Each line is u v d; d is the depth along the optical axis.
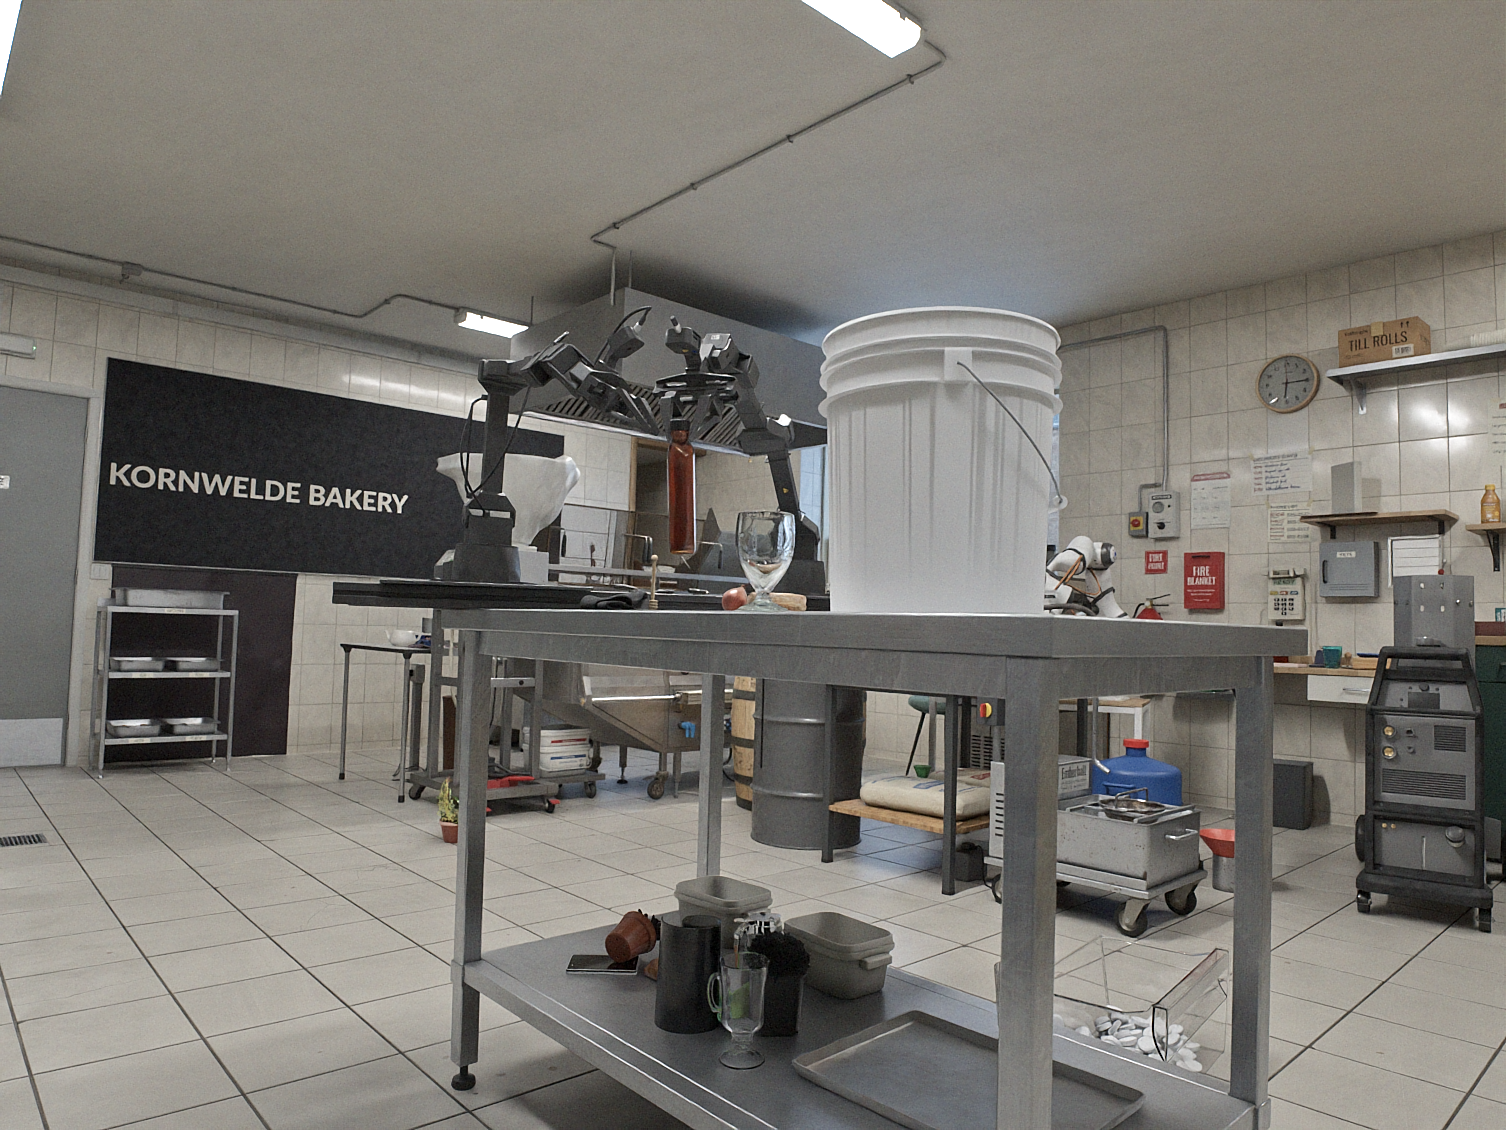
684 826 4.229
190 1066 1.816
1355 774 4.536
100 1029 1.955
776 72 3.230
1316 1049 2.034
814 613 1.118
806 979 1.722
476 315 5.812
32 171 4.032
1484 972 2.513
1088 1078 1.350
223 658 5.730
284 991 2.212
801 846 3.842
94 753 5.272
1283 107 3.316
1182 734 5.165
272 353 5.966
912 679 1.062
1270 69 3.093
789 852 3.790
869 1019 1.577
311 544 6.081
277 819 4.079
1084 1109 1.277
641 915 1.831
